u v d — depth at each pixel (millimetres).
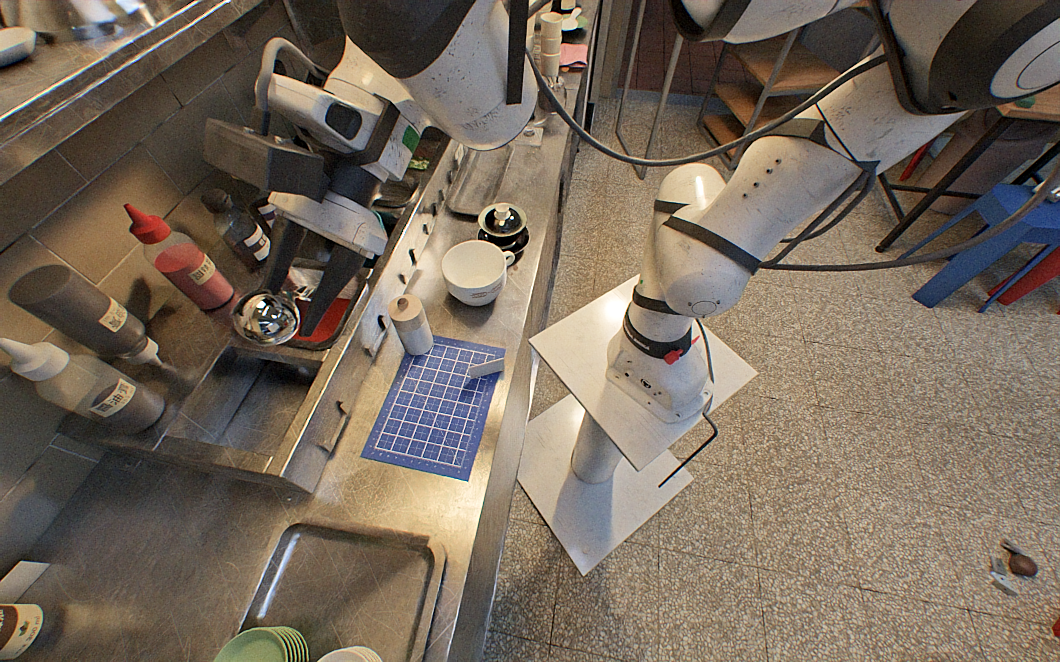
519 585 1278
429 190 883
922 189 2104
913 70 351
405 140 375
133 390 538
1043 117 1474
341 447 656
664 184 625
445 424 677
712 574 1300
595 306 941
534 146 1123
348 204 365
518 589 1272
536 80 397
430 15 243
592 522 1369
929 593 1278
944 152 2169
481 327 788
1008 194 1646
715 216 500
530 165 1075
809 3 277
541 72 1300
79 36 356
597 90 2299
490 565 967
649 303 670
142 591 546
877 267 413
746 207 481
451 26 254
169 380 612
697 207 549
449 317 800
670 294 533
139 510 601
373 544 577
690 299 517
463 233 931
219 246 766
